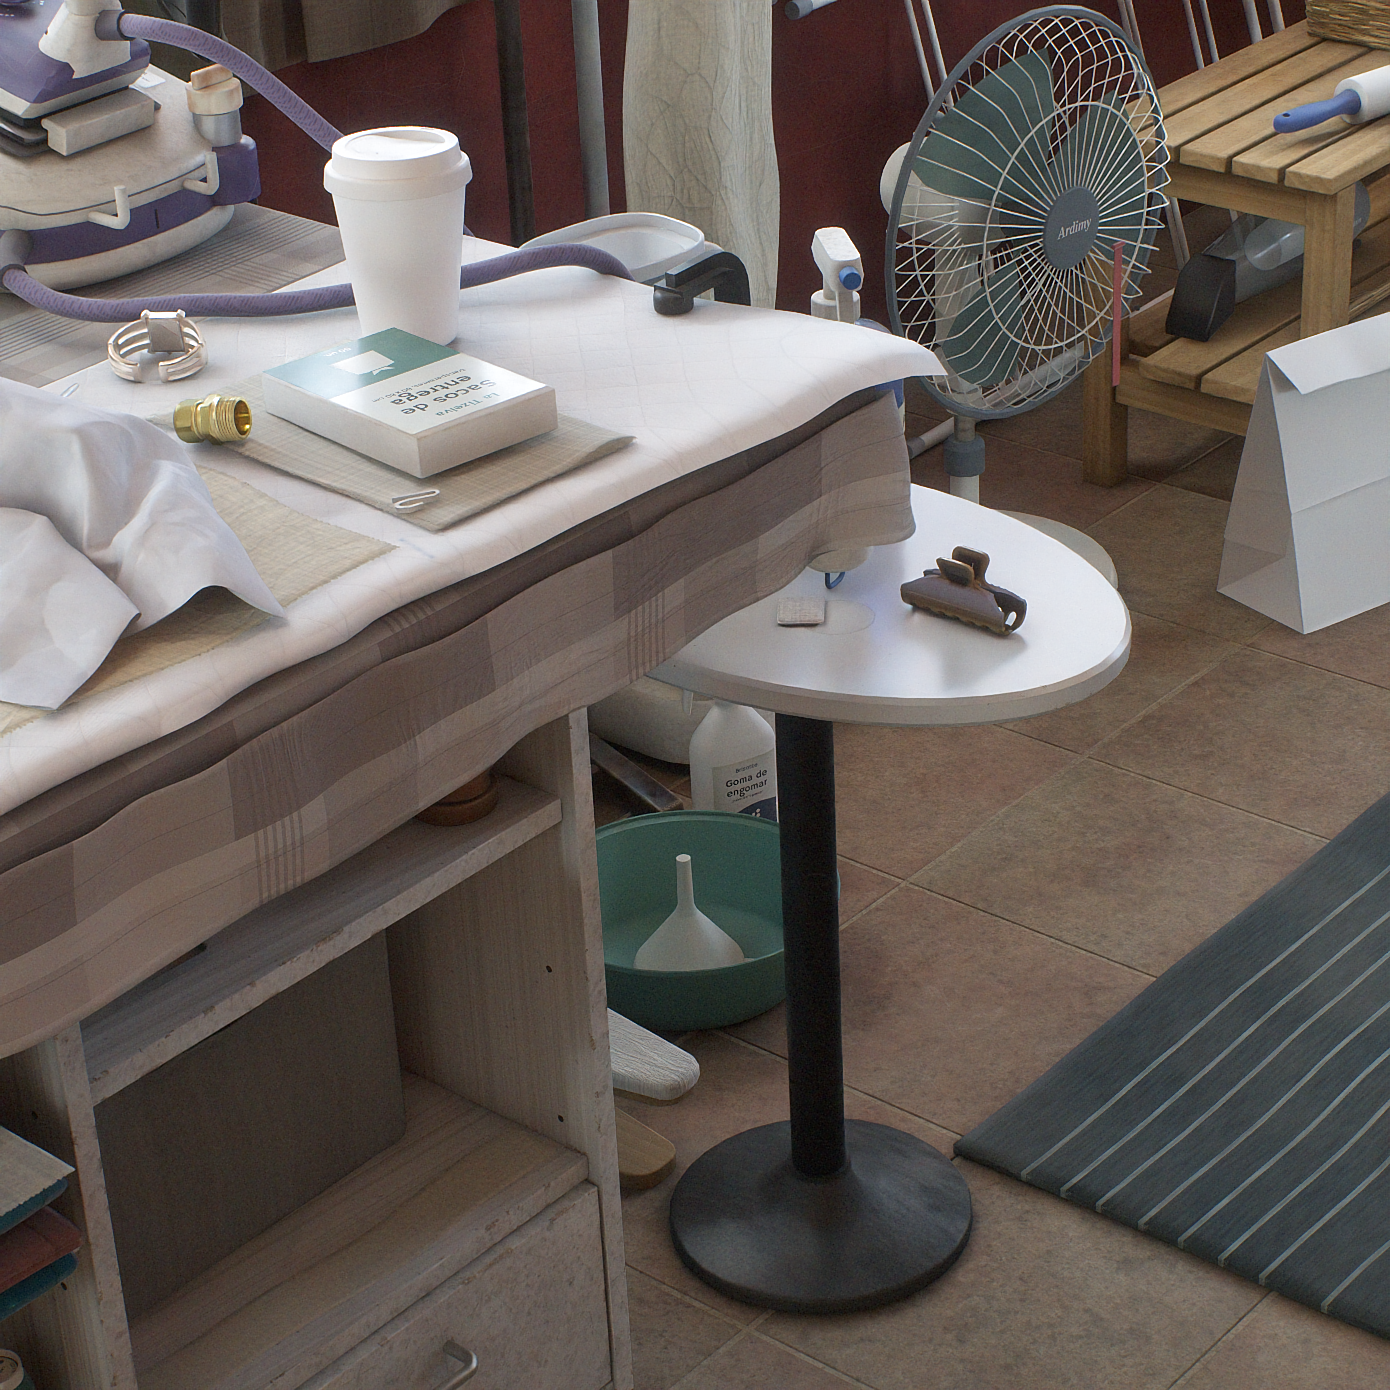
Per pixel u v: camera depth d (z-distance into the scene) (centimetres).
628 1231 270.1
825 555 234.3
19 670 166.9
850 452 203.8
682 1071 269.3
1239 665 352.6
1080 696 225.4
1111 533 382.9
